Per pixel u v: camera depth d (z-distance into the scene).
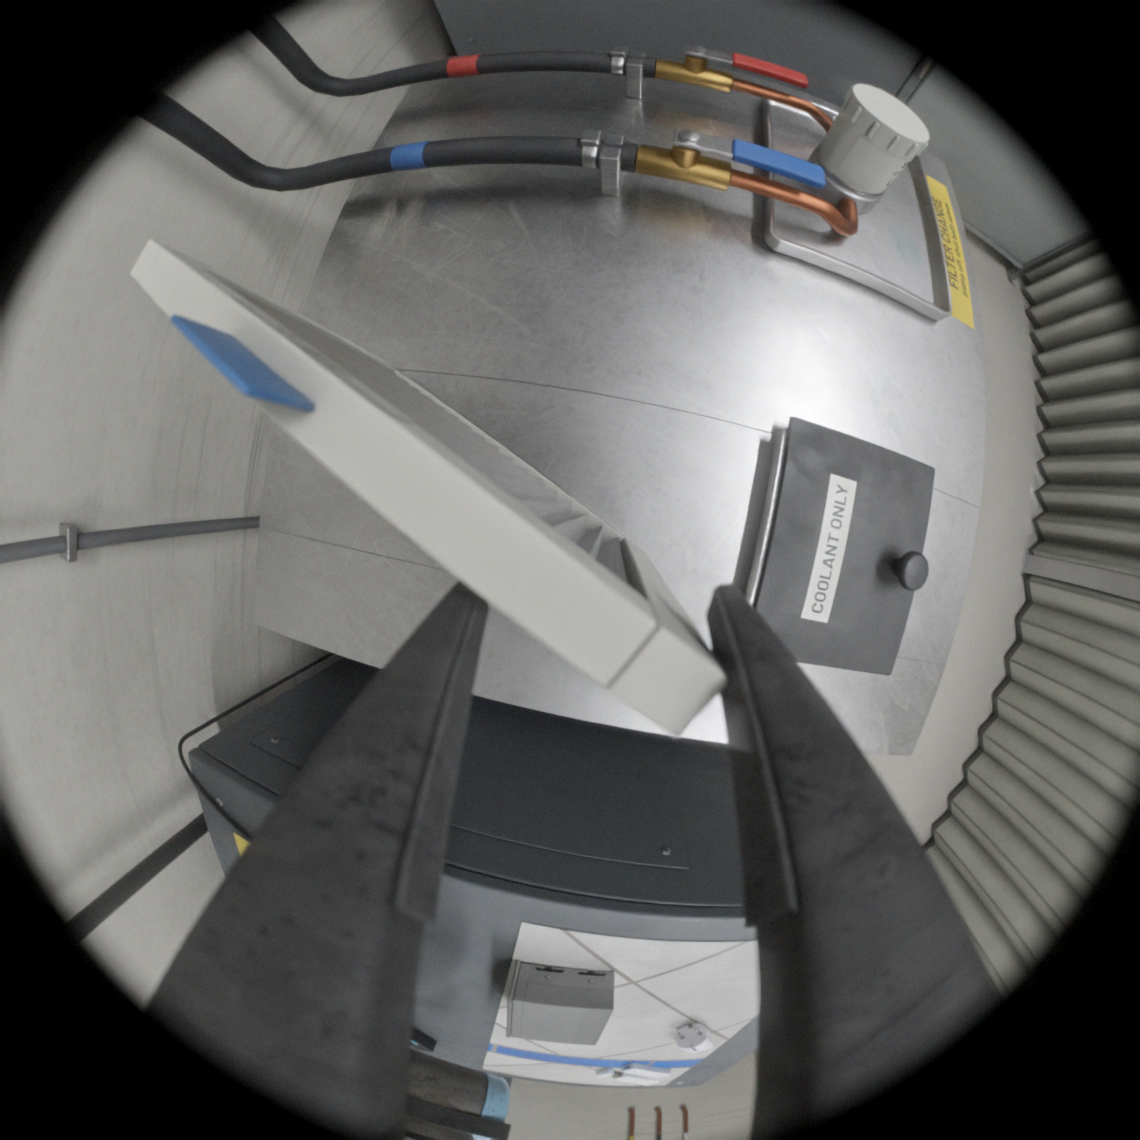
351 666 0.589
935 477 0.285
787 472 0.281
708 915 0.265
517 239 0.295
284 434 0.330
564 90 0.268
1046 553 0.941
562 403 0.308
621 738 0.551
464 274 0.302
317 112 0.283
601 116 0.271
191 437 0.345
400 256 0.304
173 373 0.293
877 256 0.263
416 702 0.072
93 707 0.235
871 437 0.289
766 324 0.287
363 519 0.331
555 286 0.298
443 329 0.309
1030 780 0.788
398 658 0.080
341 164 0.249
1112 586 0.592
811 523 0.283
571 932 0.271
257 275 0.355
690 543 0.312
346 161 0.247
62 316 0.134
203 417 0.355
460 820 0.343
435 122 0.282
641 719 0.329
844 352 0.283
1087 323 0.575
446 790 0.069
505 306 0.303
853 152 0.187
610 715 0.331
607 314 0.298
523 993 0.243
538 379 0.308
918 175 0.230
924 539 0.275
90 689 0.234
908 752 0.313
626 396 0.304
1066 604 0.833
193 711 0.393
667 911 0.270
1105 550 0.664
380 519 0.330
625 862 0.325
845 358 0.283
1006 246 0.778
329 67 0.238
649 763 0.498
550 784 0.427
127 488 0.272
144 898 0.234
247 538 0.475
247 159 0.209
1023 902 0.532
